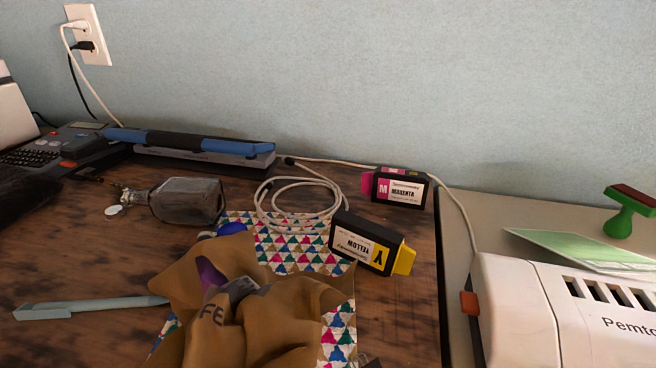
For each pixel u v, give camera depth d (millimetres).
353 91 563
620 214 447
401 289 358
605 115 482
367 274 376
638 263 345
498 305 276
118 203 499
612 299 283
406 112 557
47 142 606
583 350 252
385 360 289
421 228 450
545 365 251
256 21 548
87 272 377
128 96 696
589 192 542
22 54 715
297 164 595
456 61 499
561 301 281
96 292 352
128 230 443
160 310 332
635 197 423
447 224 489
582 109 486
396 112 562
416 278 371
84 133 636
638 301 291
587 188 540
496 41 472
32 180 480
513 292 288
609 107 476
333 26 520
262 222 449
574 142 511
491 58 485
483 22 465
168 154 603
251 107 631
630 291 291
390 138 588
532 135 522
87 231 440
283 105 611
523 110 508
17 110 653
